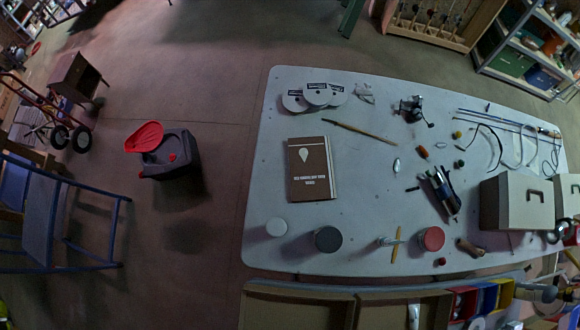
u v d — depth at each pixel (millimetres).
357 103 838
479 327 524
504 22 1307
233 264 1356
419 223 700
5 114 1908
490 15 1309
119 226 1426
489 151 769
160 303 1262
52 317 1112
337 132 804
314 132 806
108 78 1864
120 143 1631
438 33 1742
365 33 1903
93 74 1627
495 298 524
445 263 626
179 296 1284
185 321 1228
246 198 1482
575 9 729
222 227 1428
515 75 1633
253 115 1660
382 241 640
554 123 1614
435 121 812
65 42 2219
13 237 724
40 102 1831
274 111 835
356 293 632
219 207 1467
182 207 1470
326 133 804
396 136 796
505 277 604
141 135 1220
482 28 1466
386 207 722
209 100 1712
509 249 638
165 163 1421
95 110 1752
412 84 865
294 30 1918
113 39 2063
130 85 1809
